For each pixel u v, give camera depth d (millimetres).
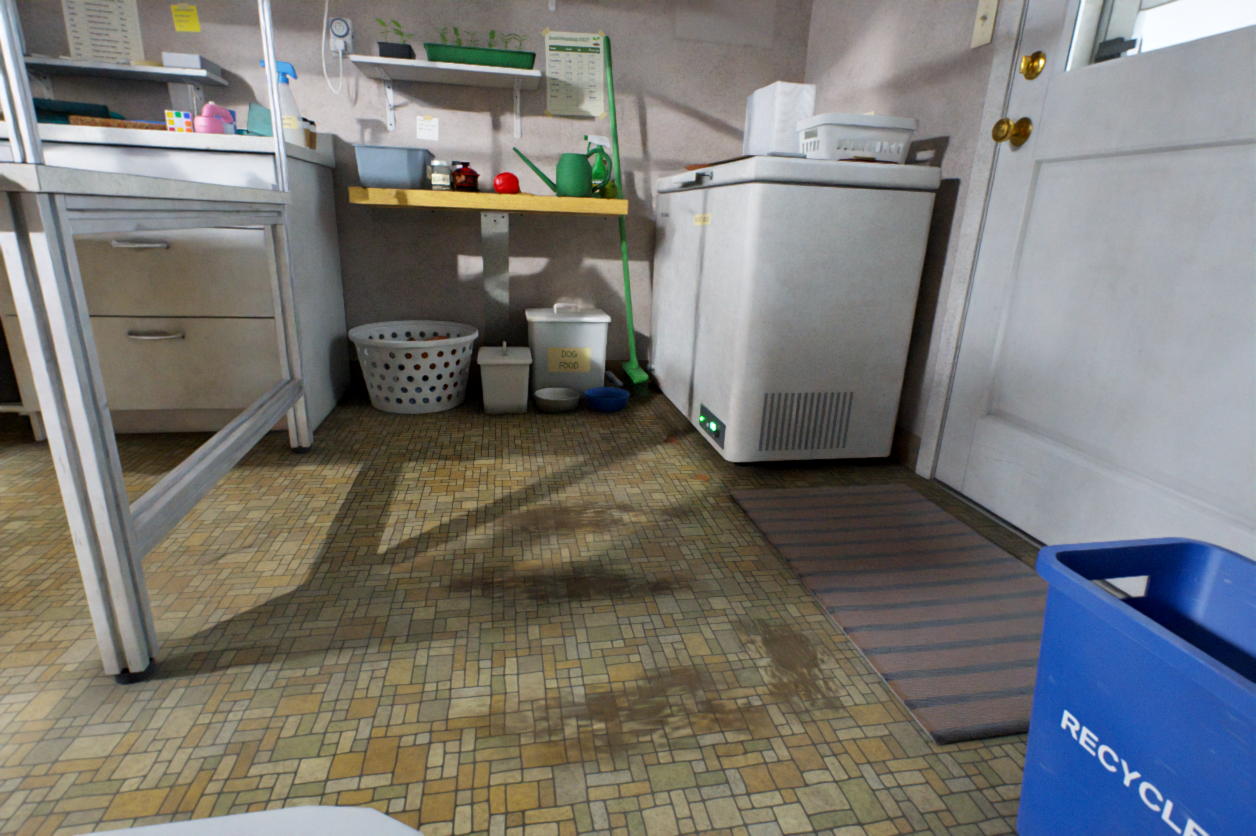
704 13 2379
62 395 805
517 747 843
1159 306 1180
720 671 1001
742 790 792
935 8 1759
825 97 2358
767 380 1725
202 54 2126
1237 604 677
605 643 1056
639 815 754
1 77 683
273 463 1737
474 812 749
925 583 1267
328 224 2218
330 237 2242
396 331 2450
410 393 2172
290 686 934
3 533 1323
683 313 2180
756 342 1685
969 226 1628
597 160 2294
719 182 1799
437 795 769
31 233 739
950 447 1733
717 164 1836
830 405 1784
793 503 1603
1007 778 826
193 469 1128
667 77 2421
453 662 997
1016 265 1512
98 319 1753
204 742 831
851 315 1714
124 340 1780
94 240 1695
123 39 2074
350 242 2383
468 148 2364
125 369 1803
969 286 1650
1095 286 1306
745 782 804
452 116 2322
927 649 1066
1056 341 1400
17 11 1966
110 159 1649
